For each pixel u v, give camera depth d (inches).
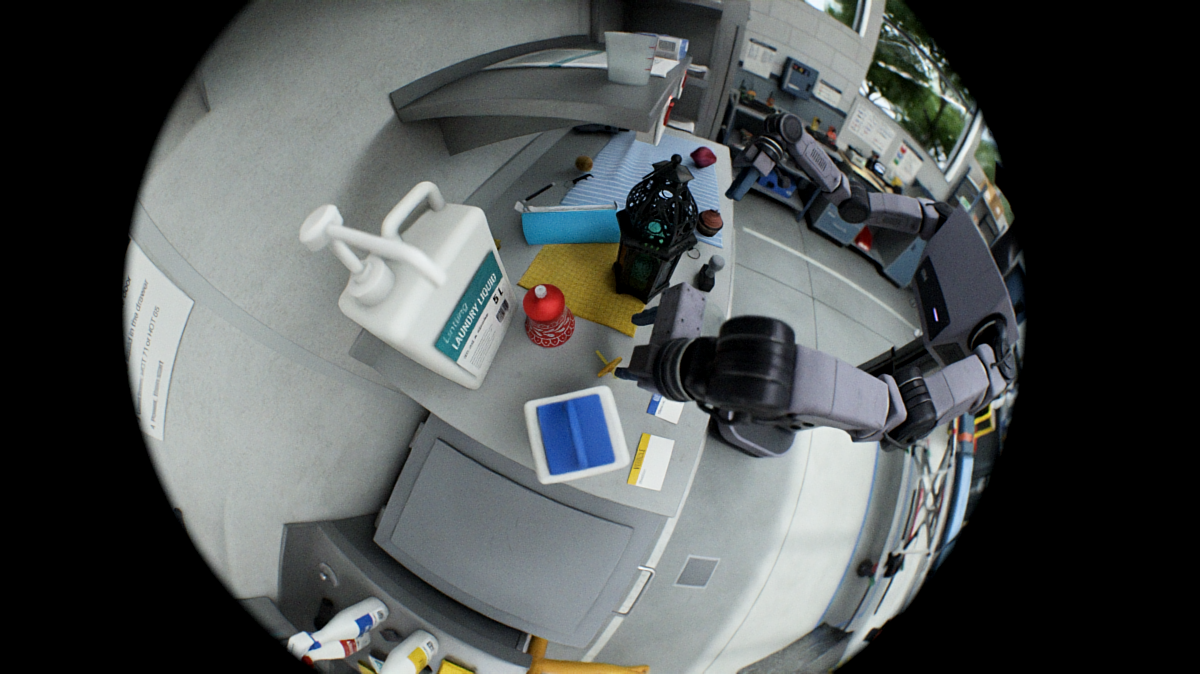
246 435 6.08
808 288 62.83
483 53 14.61
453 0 8.70
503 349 17.76
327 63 5.42
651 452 14.10
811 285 63.38
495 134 14.88
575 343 17.91
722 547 32.86
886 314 56.60
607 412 9.21
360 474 16.88
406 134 13.24
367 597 7.42
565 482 13.45
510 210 24.88
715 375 7.12
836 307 59.15
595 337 18.10
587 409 9.07
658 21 30.42
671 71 13.91
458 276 10.82
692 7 19.52
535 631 10.17
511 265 21.36
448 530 14.95
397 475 22.70
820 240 74.00
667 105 13.49
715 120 45.17
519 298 19.76
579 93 9.46
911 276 51.90
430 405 15.69
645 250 14.38
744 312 59.39
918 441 24.26
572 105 9.04
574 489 17.53
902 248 50.22
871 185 44.34
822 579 19.72
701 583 28.92
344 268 12.94
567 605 11.72
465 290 11.64
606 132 32.79
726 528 35.04
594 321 18.63
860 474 33.12
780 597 21.27
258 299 7.32
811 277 64.95
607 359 17.29
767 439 35.32
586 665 13.10
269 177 5.99
